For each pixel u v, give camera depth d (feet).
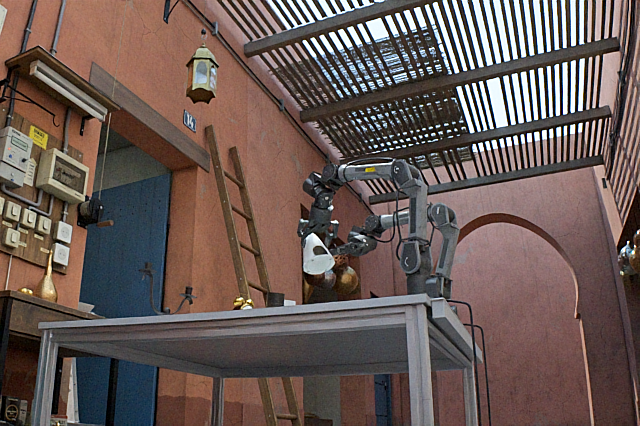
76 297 8.453
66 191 8.184
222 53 14.463
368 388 20.656
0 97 7.533
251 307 5.449
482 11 13.904
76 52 9.424
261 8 17.588
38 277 7.865
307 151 18.933
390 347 5.884
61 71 8.083
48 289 7.475
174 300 11.380
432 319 4.165
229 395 11.821
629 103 14.354
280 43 15.164
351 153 21.675
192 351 6.619
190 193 12.179
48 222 8.019
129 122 10.731
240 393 12.241
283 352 6.417
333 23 14.422
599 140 19.576
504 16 13.990
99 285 12.478
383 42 15.496
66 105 8.955
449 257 6.045
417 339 3.820
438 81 16.668
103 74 9.916
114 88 10.132
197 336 4.693
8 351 7.161
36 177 8.095
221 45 14.497
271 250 14.973
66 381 7.945
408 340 3.821
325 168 6.117
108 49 10.231
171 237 12.012
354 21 14.157
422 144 20.561
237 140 14.323
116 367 7.278
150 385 10.766
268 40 15.384
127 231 12.591
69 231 8.346
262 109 16.131
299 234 6.316
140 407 10.706
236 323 4.555
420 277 4.876
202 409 10.842
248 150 14.798
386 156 21.167
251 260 13.836
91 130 9.441
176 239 11.922
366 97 17.809
